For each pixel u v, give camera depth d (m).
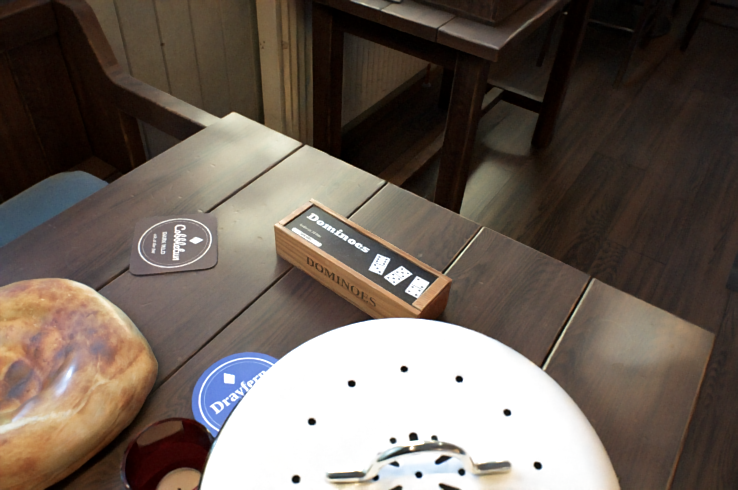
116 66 1.097
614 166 2.159
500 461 0.251
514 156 2.171
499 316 0.635
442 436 0.264
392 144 2.185
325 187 0.780
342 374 0.282
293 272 0.666
